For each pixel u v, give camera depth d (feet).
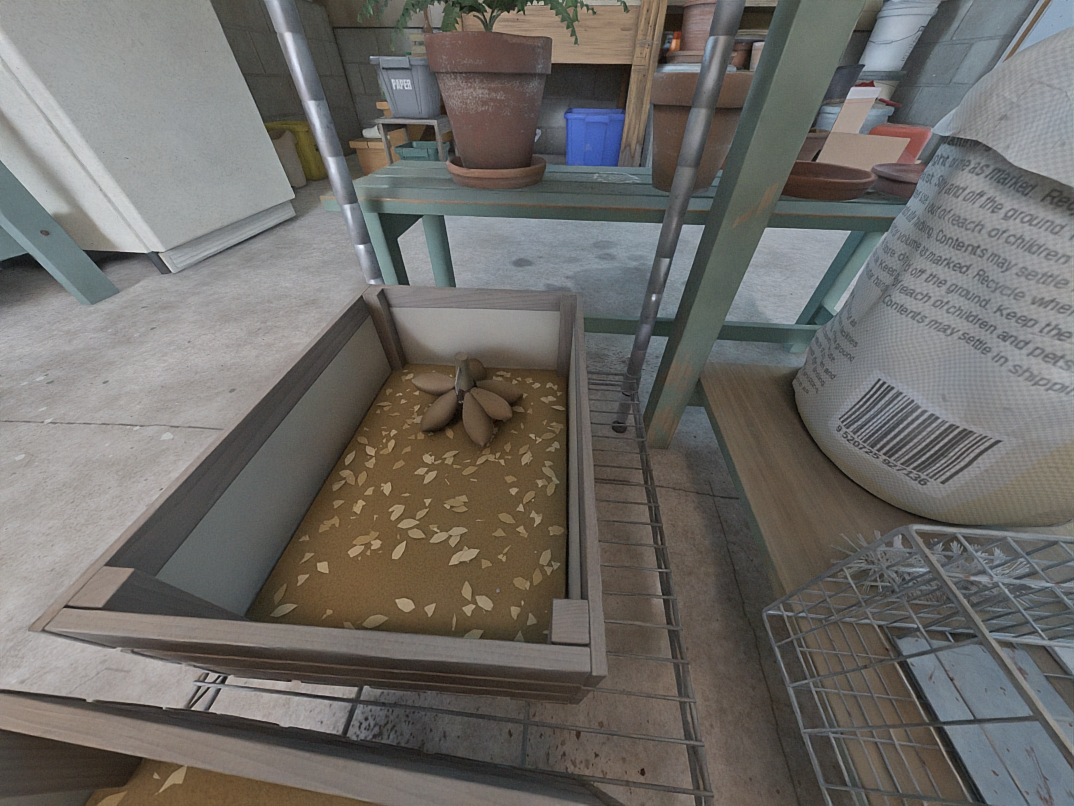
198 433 2.208
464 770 0.577
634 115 6.533
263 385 2.556
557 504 1.187
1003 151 0.781
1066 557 1.102
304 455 1.145
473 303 1.516
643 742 1.201
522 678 0.624
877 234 2.263
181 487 0.769
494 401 1.344
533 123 1.683
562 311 1.440
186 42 3.700
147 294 3.584
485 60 1.392
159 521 0.728
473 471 1.278
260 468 0.973
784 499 1.244
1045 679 0.851
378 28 8.908
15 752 0.489
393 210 1.627
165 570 0.741
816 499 1.245
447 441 1.388
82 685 1.296
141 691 1.285
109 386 2.529
